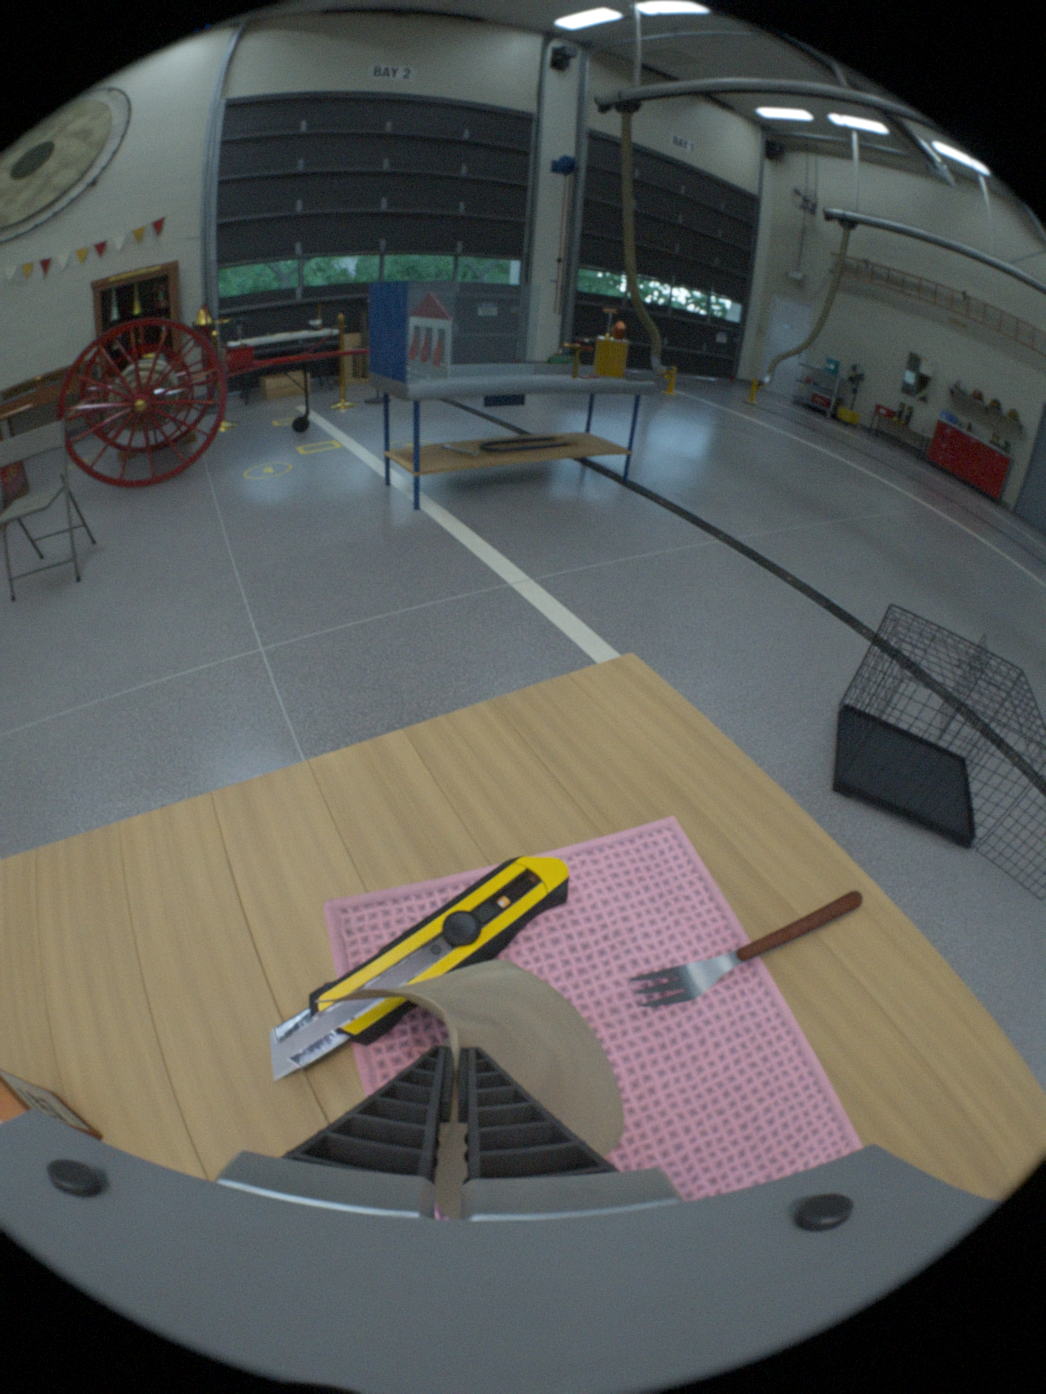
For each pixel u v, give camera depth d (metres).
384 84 3.594
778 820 0.389
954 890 1.203
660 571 2.497
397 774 0.411
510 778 0.414
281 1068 0.228
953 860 1.286
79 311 4.048
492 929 0.300
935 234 4.071
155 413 3.213
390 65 3.349
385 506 2.906
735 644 2.083
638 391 2.974
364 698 1.739
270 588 2.223
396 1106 0.082
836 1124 0.206
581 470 3.556
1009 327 4.283
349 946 0.303
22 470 3.295
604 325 7.520
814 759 1.619
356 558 2.436
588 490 3.255
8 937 0.262
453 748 0.435
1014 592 3.060
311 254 5.035
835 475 4.521
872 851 1.336
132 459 3.870
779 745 1.663
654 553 2.641
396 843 0.365
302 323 5.611
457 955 0.286
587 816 0.391
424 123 4.234
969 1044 0.224
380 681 1.805
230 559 2.420
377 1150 0.063
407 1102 0.082
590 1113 0.198
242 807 0.377
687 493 3.402
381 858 0.355
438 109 4.120
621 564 2.518
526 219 5.803
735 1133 0.214
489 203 5.446
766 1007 0.274
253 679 1.781
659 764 0.431
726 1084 0.238
